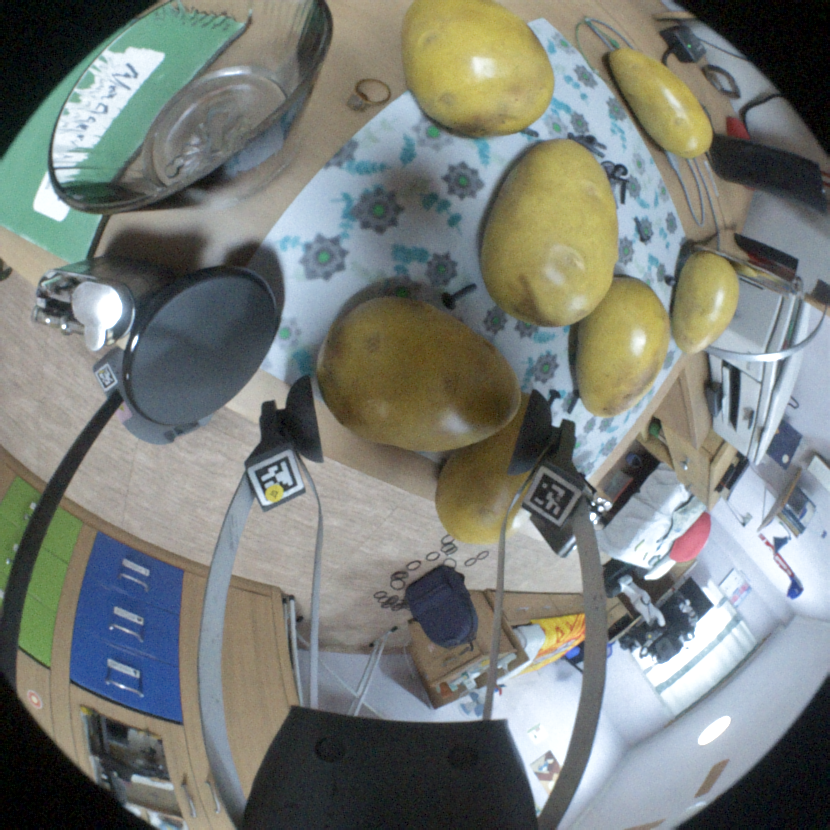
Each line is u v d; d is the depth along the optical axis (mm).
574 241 111
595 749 1740
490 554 1793
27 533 194
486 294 183
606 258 118
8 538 353
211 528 1089
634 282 160
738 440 471
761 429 356
